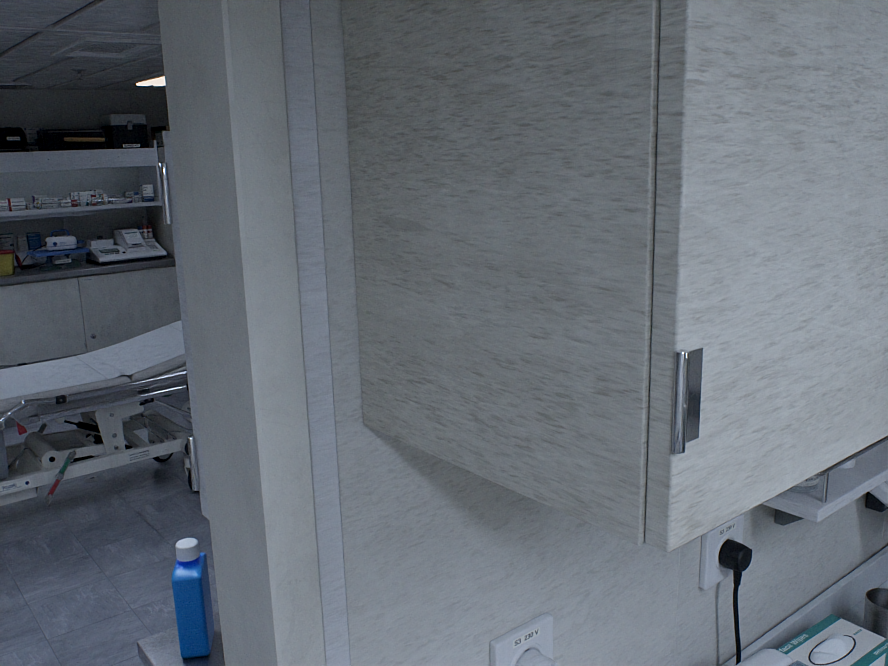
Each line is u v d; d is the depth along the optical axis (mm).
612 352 458
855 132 509
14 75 4430
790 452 522
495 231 518
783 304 486
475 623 817
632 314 443
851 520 1349
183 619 1192
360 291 657
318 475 665
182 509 3888
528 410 522
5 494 3519
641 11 406
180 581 1178
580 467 493
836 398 551
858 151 515
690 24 390
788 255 481
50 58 3747
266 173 586
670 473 443
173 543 3549
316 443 659
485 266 532
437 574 773
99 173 5701
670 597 1036
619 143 430
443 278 569
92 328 5336
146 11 2622
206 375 681
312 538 662
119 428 3866
